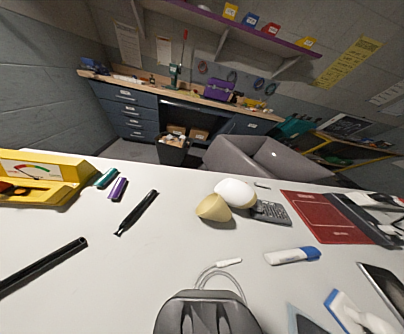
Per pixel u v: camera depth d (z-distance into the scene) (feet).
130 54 3.320
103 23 2.815
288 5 2.485
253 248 0.600
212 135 5.475
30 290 0.361
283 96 4.246
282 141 4.895
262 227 0.706
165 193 0.750
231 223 0.683
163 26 2.822
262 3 2.475
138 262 0.464
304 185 1.187
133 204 0.647
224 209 0.558
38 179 0.599
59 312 0.342
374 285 0.573
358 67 3.398
